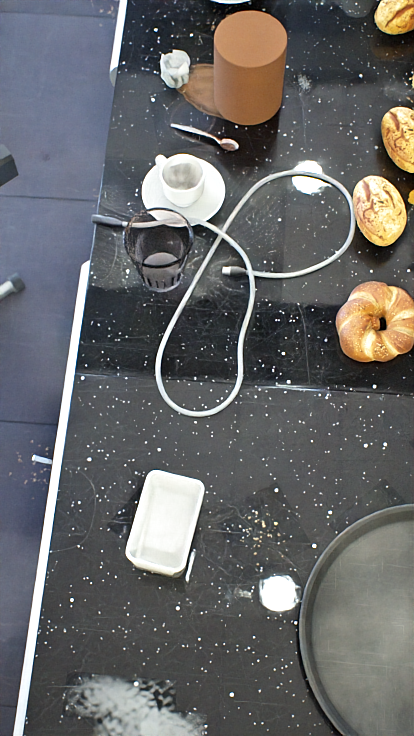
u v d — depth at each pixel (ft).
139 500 3.964
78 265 7.959
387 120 4.571
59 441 4.239
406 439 4.059
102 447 4.061
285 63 4.898
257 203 4.553
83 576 3.838
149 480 3.834
